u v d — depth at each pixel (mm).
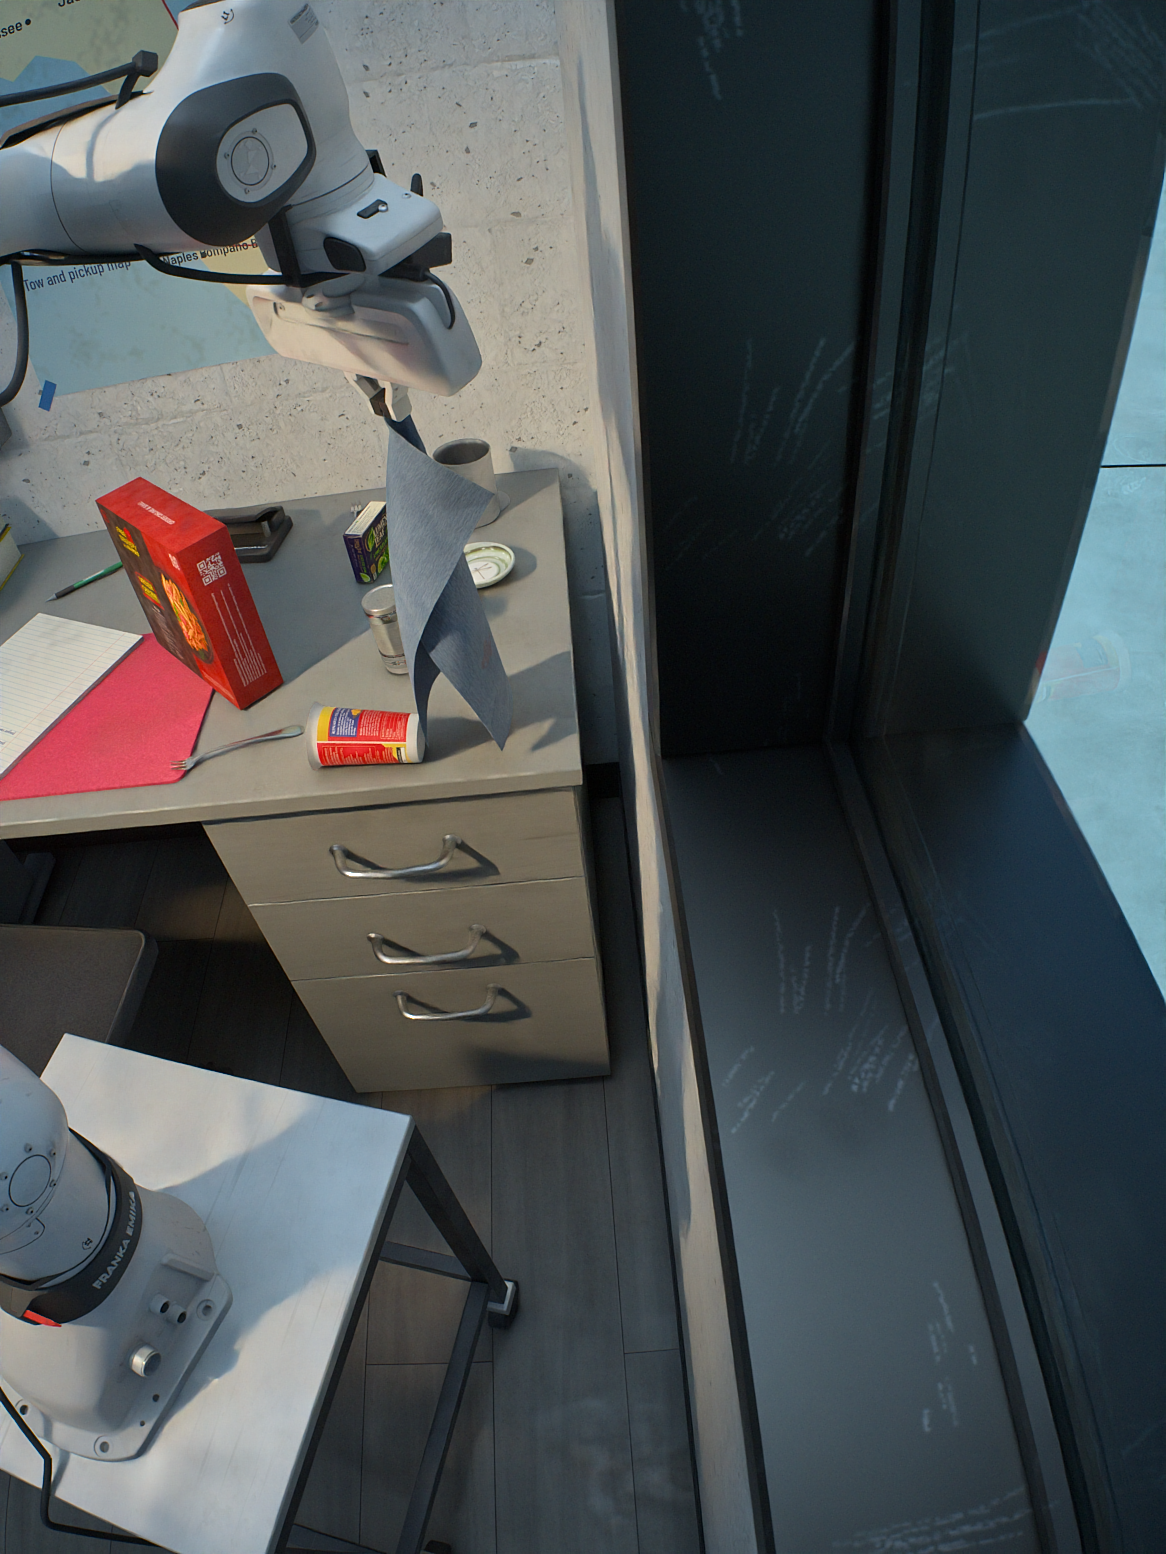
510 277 1193
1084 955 404
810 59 278
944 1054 366
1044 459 392
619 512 773
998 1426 276
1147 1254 309
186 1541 546
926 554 427
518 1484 1077
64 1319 567
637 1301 1240
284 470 1374
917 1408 284
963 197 302
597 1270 1276
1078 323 347
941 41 267
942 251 316
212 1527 554
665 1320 1218
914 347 350
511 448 1374
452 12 950
